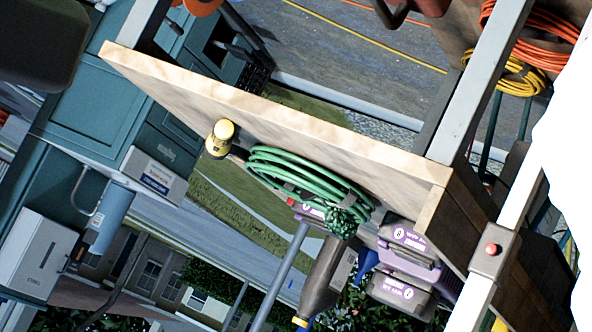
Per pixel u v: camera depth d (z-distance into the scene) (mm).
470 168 1544
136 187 4619
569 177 55
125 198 10781
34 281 4368
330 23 4000
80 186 4614
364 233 2324
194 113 1805
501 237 1308
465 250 1601
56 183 4466
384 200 1757
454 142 1445
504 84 2863
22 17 121
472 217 1574
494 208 1727
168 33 4304
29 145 4371
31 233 4272
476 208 1575
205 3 3498
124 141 4208
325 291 2400
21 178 4333
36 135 4375
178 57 4281
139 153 4236
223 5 4393
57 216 4547
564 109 60
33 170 4334
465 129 1446
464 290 1308
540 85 2781
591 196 52
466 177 1542
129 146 4200
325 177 1724
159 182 4430
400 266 1942
